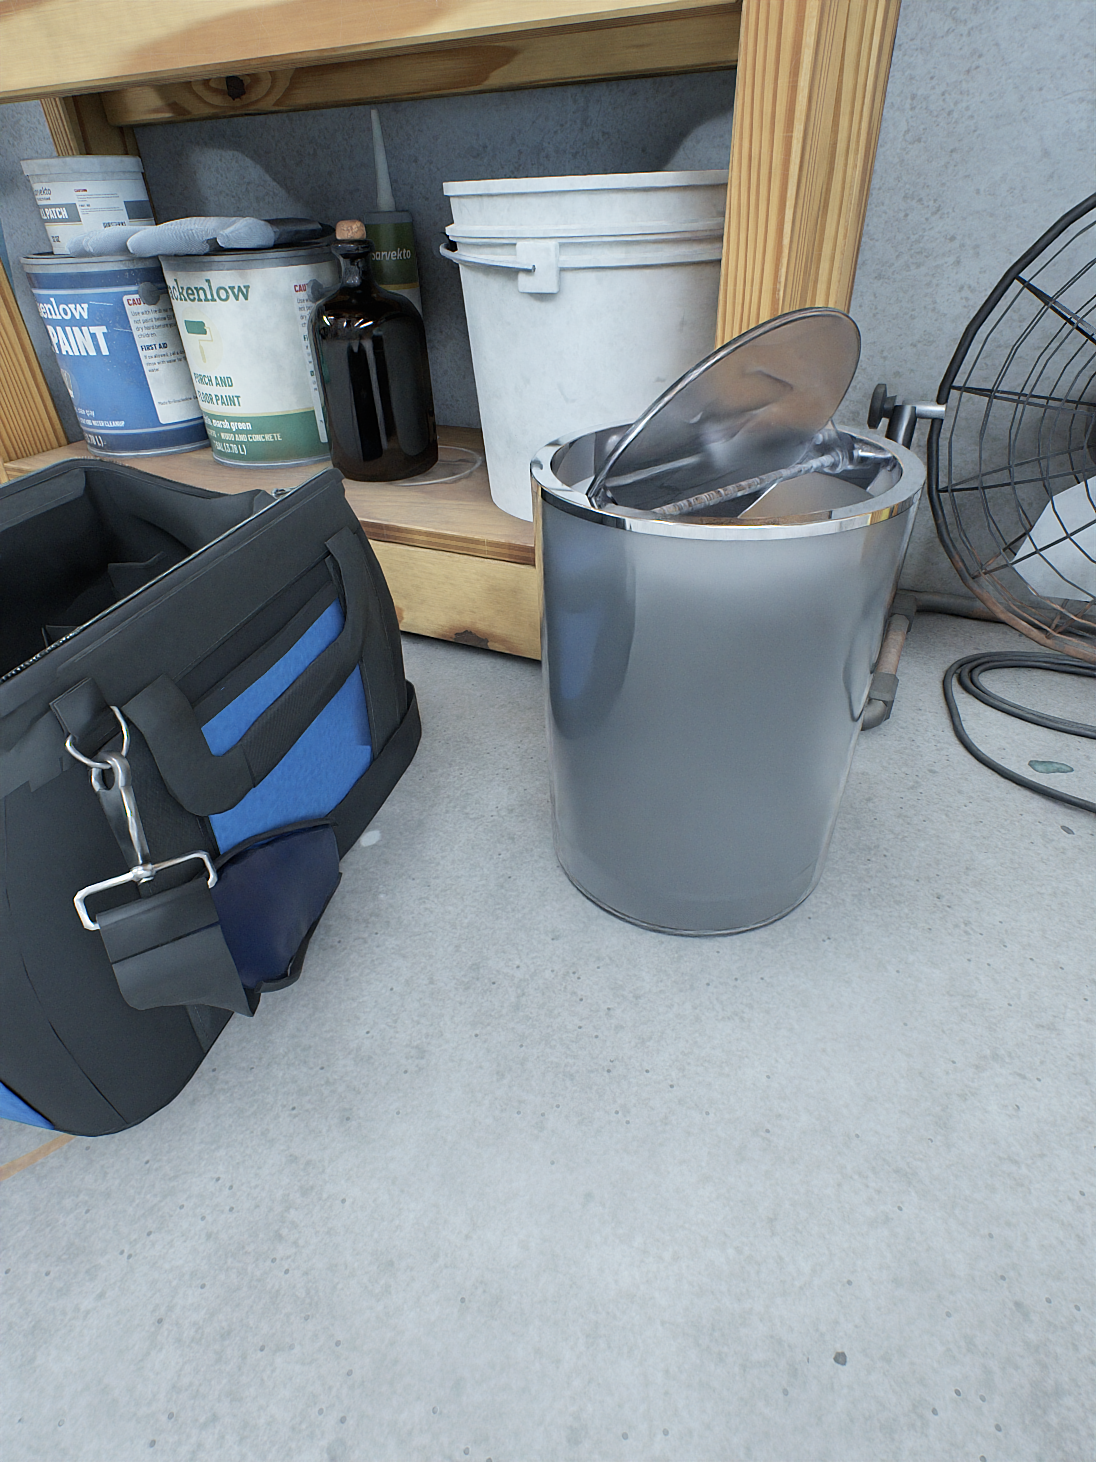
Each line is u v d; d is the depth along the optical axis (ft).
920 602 2.486
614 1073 1.264
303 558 1.425
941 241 2.143
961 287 2.176
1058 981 1.376
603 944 1.478
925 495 2.495
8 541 1.504
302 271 2.449
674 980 1.406
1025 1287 1.003
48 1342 0.991
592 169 2.424
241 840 1.291
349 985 1.422
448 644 2.476
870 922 1.499
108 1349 0.983
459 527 2.169
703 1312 0.993
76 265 2.530
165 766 1.069
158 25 1.760
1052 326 2.134
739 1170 1.133
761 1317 0.986
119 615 1.044
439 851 1.702
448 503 2.338
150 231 2.110
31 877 0.957
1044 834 1.679
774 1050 1.287
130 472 1.748
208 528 1.830
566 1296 1.013
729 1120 1.194
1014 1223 1.064
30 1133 1.216
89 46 1.860
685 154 2.297
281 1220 1.100
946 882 1.576
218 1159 1.173
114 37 1.821
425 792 1.871
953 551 1.962
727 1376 0.939
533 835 1.733
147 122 2.869
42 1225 1.106
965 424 2.344
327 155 2.766
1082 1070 1.240
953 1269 1.022
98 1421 0.925
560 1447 0.892
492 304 1.899
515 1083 1.256
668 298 1.787
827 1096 1.220
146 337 2.689
